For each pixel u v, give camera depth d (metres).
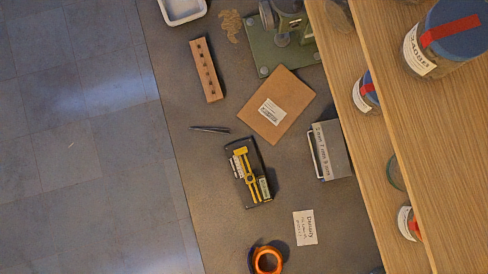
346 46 1.065
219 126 1.469
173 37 1.503
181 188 2.342
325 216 1.435
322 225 1.432
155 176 2.349
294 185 1.446
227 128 1.468
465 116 0.742
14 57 2.423
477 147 0.736
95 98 2.397
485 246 0.718
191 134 1.466
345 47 1.065
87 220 2.324
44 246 2.310
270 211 1.437
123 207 2.331
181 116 1.473
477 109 0.743
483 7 0.625
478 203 0.726
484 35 0.620
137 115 2.386
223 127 1.468
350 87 1.054
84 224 2.322
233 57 1.495
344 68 1.059
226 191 1.445
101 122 2.382
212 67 1.470
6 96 2.399
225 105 1.476
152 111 2.388
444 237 0.720
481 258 0.716
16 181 2.348
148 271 2.295
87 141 2.371
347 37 1.067
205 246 1.425
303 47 1.479
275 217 1.435
